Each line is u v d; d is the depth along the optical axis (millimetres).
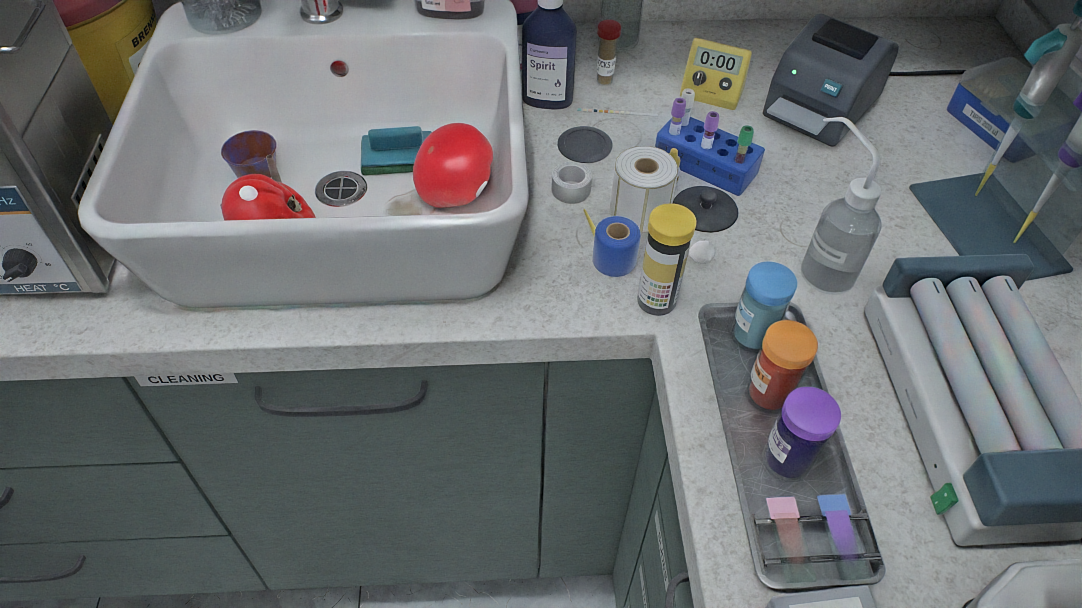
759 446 781
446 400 982
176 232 749
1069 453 678
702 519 735
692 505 743
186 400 953
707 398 816
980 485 680
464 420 1020
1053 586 643
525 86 1088
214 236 754
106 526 1202
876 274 924
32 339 852
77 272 851
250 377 924
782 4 1233
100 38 923
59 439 1006
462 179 873
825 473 764
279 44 953
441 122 1019
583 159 1037
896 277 815
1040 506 652
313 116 1008
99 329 861
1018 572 649
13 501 1127
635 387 982
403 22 968
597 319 878
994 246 943
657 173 919
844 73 1007
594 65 1171
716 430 793
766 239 956
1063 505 653
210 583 1394
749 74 1162
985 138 1069
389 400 976
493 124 984
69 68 821
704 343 845
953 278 816
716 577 701
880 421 802
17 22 733
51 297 888
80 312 875
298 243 769
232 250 774
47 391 925
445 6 950
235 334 859
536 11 1010
